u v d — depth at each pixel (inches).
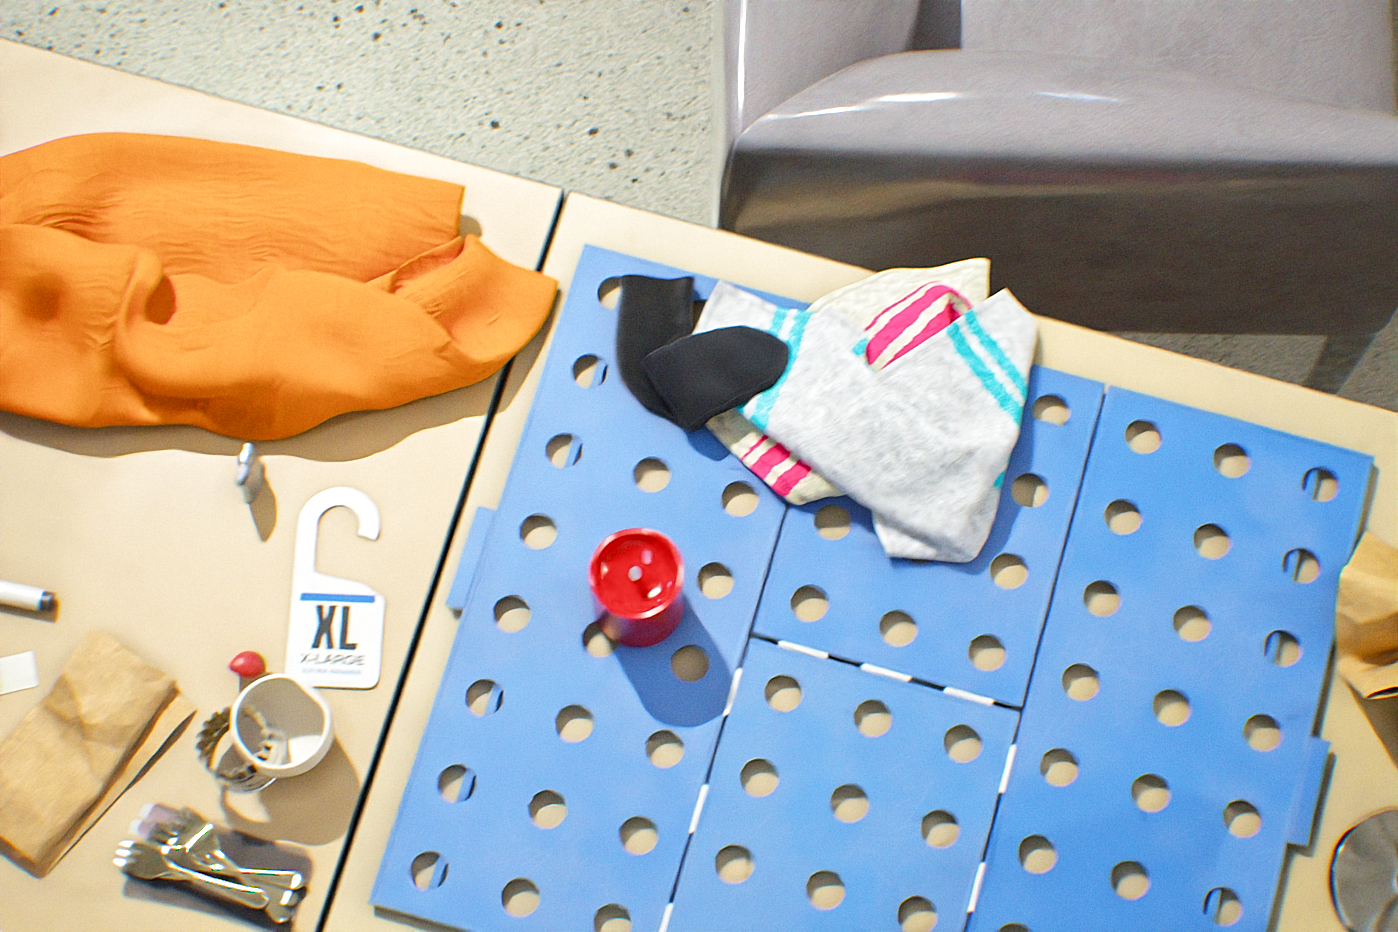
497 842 86.88
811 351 90.98
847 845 87.03
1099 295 107.99
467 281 91.68
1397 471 91.64
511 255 93.52
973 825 87.28
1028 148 96.77
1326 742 88.28
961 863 86.91
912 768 87.82
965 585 89.70
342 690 88.81
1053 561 89.99
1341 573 88.01
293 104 127.89
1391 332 125.27
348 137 94.76
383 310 90.38
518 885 86.97
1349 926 86.72
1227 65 107.90
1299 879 87.41
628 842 87.44
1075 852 87.07
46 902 86.57
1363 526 91.04
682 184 126.96
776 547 90.50
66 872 86.87
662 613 85.77
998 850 87.05
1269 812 87.56
